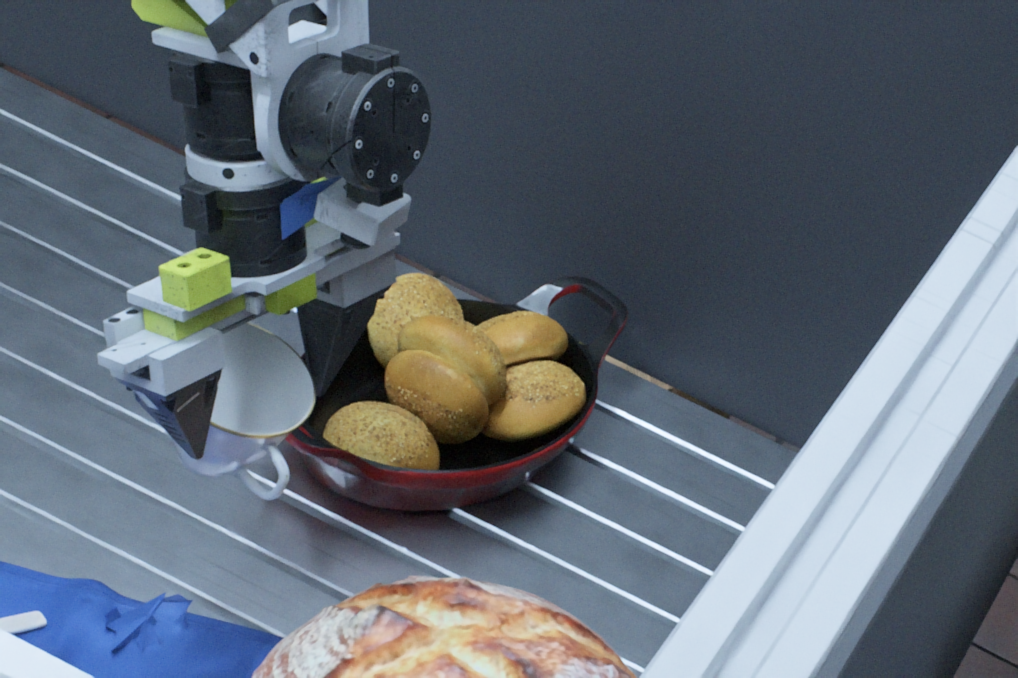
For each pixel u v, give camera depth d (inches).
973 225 36.96
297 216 52.91
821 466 31.27
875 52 66.15
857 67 66.53
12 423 63.90
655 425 71.63
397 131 50.79
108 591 60.01
